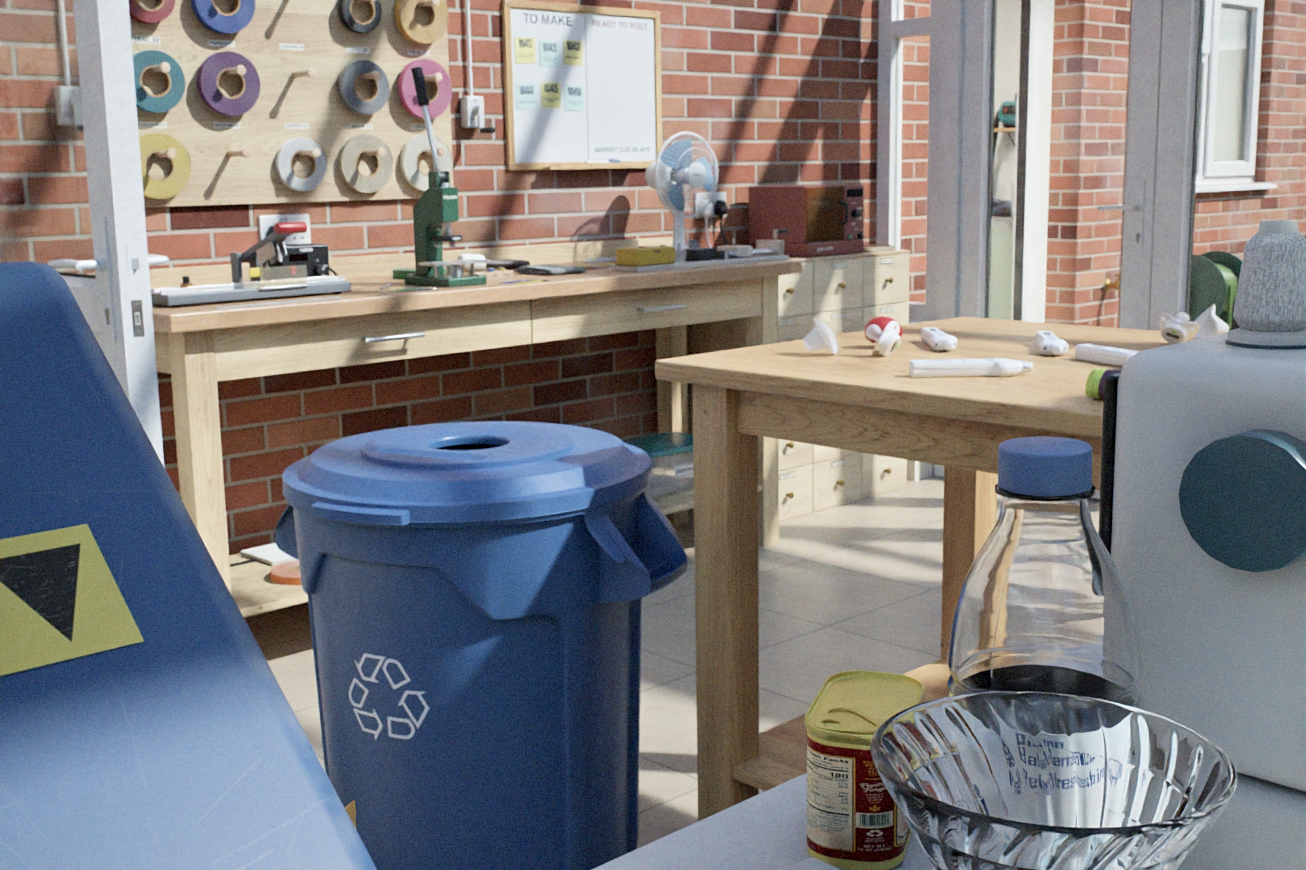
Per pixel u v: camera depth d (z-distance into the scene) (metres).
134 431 0.318
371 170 3.953
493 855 2.220
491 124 4.230
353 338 3.398
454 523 2.080
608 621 2.269
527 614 2.143
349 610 2.194
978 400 1.789
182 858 0.256
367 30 3.855
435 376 4.197
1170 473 0.717
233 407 3.771
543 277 3.879
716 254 4.280
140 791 0.261
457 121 4.147
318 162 3.816
